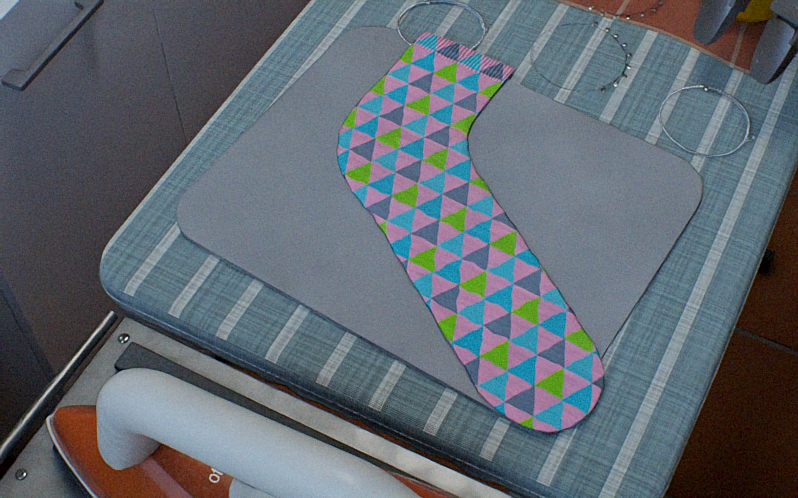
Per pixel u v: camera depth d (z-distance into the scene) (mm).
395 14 827
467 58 787
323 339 660
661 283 675
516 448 612
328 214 710
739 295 669
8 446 627
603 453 608
